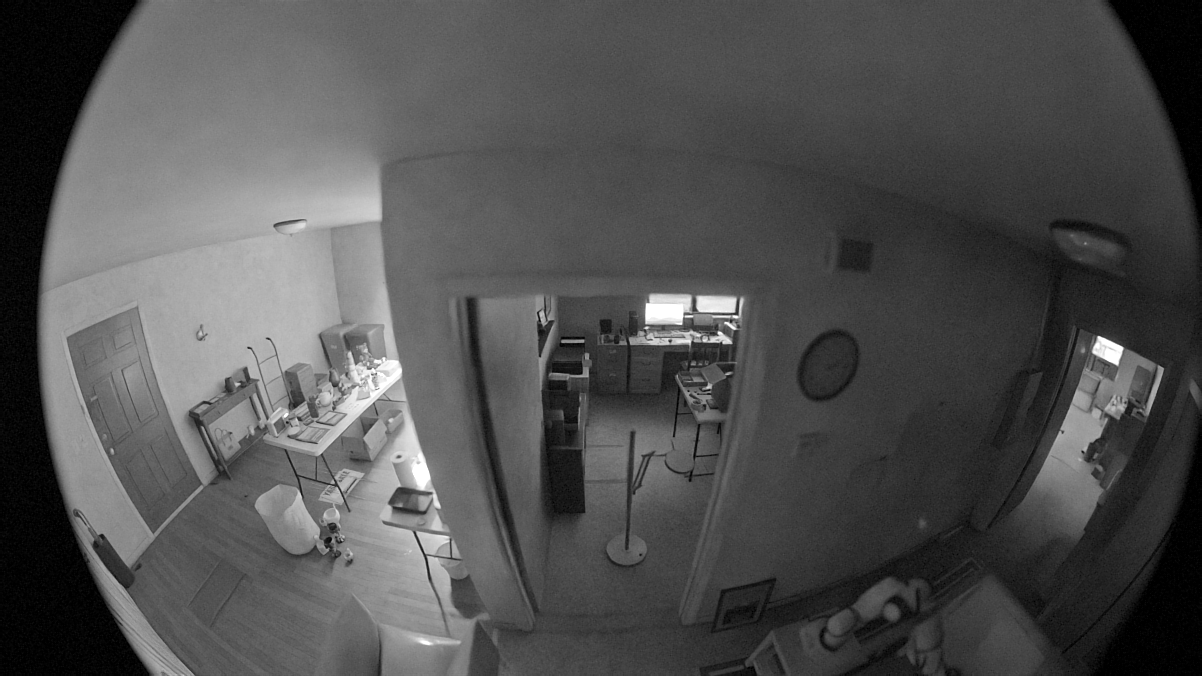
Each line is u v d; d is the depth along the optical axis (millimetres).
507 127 607
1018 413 1304
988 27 91
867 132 442
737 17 219
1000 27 82
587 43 291
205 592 680
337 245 4182
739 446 1137
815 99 371
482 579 1312
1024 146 223
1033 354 1232
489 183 824
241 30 87
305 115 312
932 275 1015
